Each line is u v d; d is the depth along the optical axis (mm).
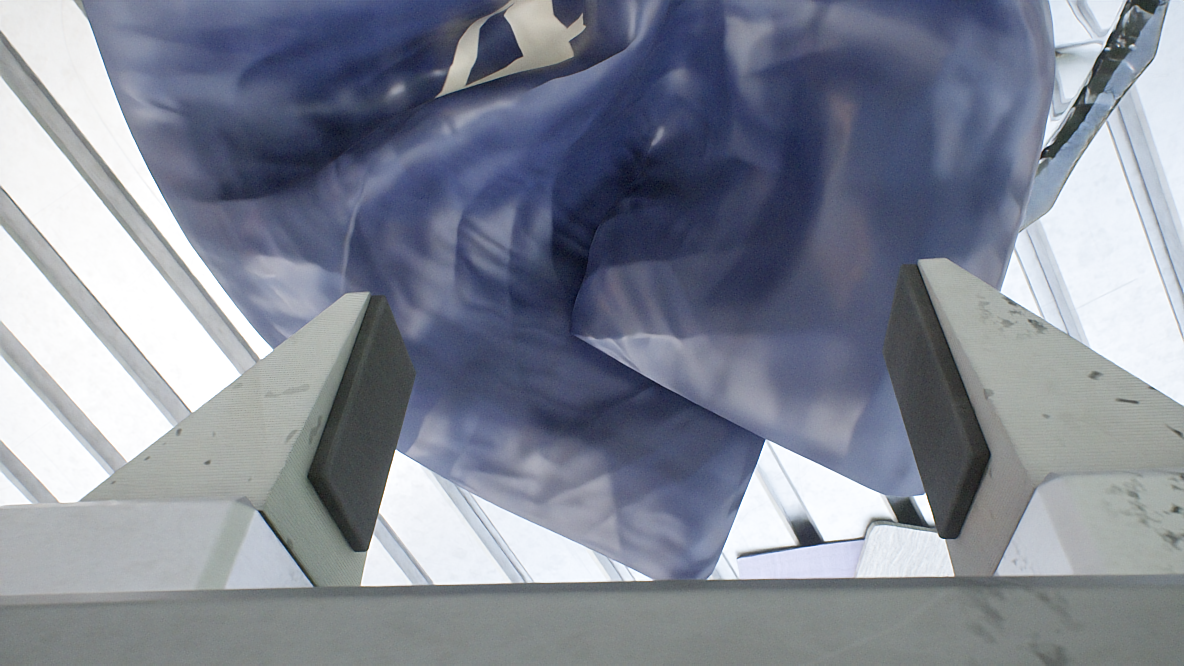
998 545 76
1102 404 74
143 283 292
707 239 197
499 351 204
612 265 200
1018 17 153
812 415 181
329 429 88
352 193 171
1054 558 63
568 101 169
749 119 195
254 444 82
